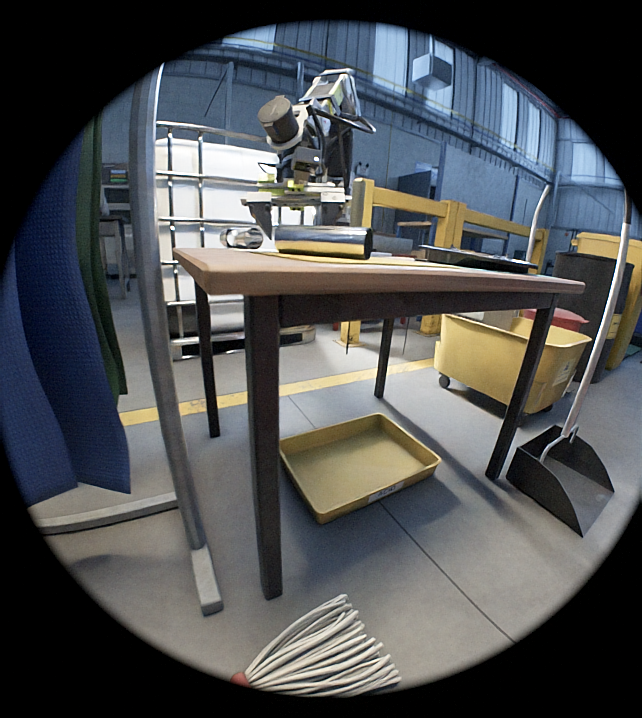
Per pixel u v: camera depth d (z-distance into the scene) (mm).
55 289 369
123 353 1648
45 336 391
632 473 879
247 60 4587
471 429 1147
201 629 456
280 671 348
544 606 498
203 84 4696
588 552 610
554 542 656
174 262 1414
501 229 2483
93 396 438
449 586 567
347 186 741
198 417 1106
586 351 1600
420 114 7108
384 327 1236
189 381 1380
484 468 930
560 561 601
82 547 559
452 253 610
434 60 5697
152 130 321
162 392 438
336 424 1020
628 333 1840
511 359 1116
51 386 423
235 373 1499
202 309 836
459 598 541
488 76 7643
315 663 403
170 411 454
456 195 2601
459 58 6947
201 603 472
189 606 494
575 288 631
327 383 1455
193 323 1599
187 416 1106
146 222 353
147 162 329
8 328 291
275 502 437
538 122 9591
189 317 1573
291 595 540
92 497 699
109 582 500
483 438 1091
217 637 447
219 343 1916
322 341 2096
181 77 4452
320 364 1686
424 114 7136
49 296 371
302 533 681
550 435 971
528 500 798
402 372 1652
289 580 569
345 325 2027
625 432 1142
